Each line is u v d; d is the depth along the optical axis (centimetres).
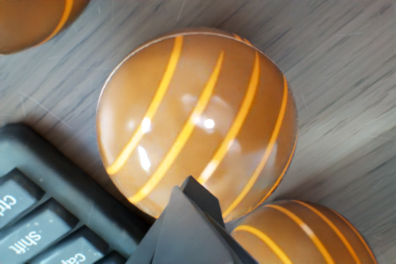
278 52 17.2
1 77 16.9
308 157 19.9
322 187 20.8
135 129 12.4
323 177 20.5
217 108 12.0
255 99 12.4
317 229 17.1
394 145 19.8
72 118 18.0
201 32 13.4
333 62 17.6
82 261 19.0
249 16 16.4
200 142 12.0
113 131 12.9
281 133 13.0
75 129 18.3
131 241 19.5
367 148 19.8
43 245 18.5
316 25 16.7
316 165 20.1
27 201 17.4
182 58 12.5
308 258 16.4
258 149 12.5
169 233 9.0
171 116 12.0
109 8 15.9
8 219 17.8
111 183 19.8
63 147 18.7
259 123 12.4
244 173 12.5
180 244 8.0
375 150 19.9
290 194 20.9
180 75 12.3
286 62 17.4
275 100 12.9
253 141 12.4
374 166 20.4
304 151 19.7
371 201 21.5
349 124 19.1
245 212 14.0
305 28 16.8
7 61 16.6
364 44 17.3
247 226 18.3
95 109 17.9
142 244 9.7
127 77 12.9
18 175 17.3
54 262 19.0
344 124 19.1
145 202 13.3
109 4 15.8
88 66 16.9
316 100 18.4
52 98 17.5
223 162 12.2
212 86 12.1
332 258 16.5
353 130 19.3
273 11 16.3
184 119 12.0
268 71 13.2
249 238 17.7
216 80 12.2
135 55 13.4
